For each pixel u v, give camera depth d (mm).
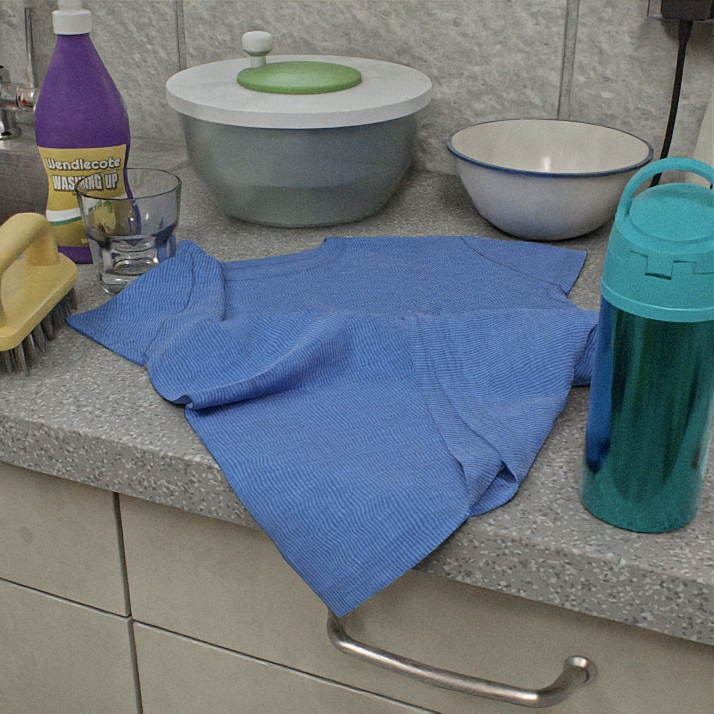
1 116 1290
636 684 650
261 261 948
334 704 759
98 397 730
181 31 1249
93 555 793
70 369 766
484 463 627
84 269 935
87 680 858
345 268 931
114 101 893
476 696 704
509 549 596
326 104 956
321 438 677
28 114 1379
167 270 871
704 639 570
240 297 874
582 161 1075
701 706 638
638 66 1065
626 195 550
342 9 1160
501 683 643
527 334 743
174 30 1248
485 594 666
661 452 569
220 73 1070
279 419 698
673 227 531
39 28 1319
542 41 1091
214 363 737
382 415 703
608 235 1017
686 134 1074
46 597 835
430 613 690
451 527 595
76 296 882
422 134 1183
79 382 749
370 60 1130
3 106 1280
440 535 596
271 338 757
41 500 791
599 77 1084
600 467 592
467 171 977
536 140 1088
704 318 535
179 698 822
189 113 973
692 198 543
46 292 795
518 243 985
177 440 680
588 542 586
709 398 563
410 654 711
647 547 582
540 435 664
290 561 640
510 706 696
